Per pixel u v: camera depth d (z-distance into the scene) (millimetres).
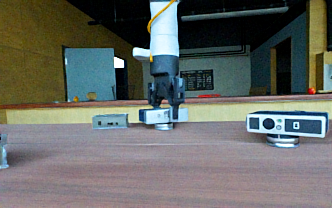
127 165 294
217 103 2505
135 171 270
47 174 269
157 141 435
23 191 222
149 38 10160
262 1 7592
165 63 530
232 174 248
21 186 235
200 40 9794
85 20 5162
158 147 386
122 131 568
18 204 195
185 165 285
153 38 545
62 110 2830
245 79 9599
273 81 6839
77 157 340
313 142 376
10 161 331
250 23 9402
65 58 4308
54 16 4041
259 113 375
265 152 329
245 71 9575
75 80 4367
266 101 2346
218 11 4762
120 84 10545
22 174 272
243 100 2351
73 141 463
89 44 5328
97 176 257
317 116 316
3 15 2974
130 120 2689
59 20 4185
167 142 422
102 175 260
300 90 4844
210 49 9751
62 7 4289
